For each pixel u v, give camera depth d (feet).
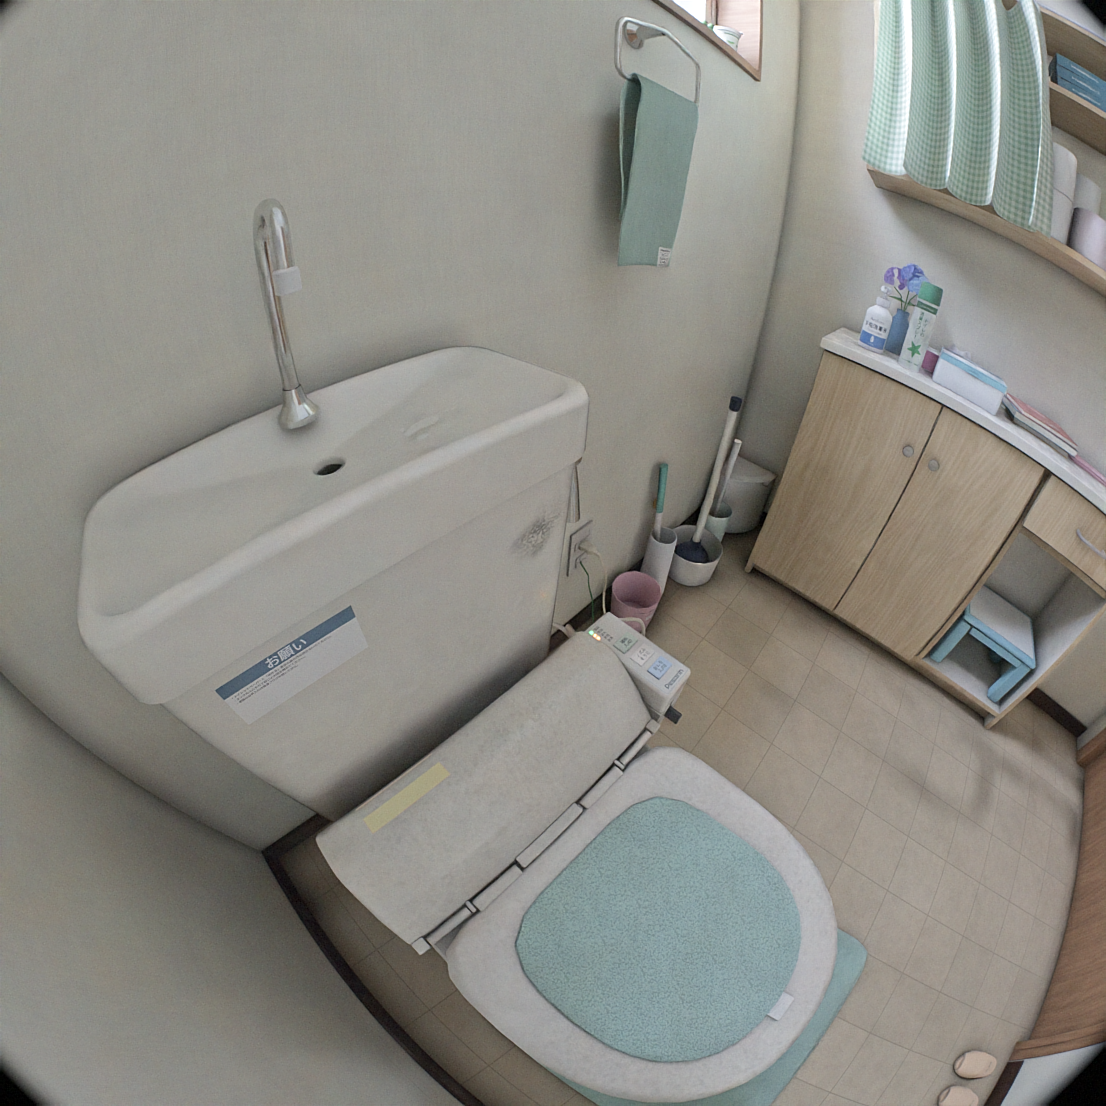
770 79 2.058
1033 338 2.033
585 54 1.213
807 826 2.586
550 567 1.638
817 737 3.157
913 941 1.637
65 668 0.946
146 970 0.538
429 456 0.968
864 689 3.468
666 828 1.413
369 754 1.375
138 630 0.577
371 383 1.382
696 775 1.608
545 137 1.392
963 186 1.529
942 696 3.280
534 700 1.620
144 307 0.801
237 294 0.997
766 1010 0.829
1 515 0.643
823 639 3.951
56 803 0.691
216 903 1.243
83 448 0.822
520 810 1.417
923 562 3.003
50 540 0.812
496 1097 1.223
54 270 0.531
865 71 1.799
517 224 1.570
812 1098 0.894
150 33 0.300
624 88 1.321
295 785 1.149
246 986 0.912
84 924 0.453
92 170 0.463
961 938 1.471
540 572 1.600
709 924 1.119
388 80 0.883
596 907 1.196
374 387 1.391
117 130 0.446
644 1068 0.738
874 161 1.883
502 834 1.363
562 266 1.865
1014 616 2.823
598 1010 0.907
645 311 2.505
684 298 2.749
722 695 3.537
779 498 3.909
